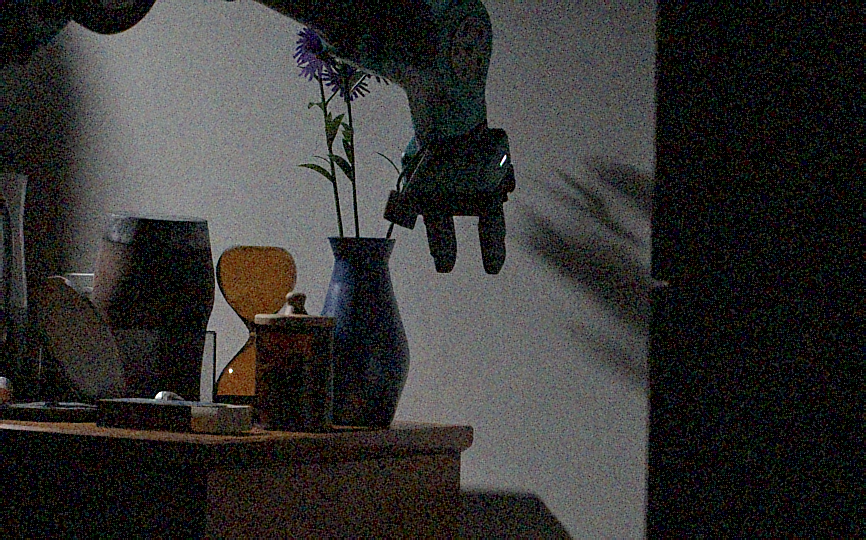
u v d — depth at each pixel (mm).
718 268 1842
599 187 2588
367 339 2548
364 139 2740
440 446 2596
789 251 1806
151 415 2368
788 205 1806
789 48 1803
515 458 2647
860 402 1780
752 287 1836
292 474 2396
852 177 1780
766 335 1817
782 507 1813
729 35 1828
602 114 2585
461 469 2683
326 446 2417
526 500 2641
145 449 2298
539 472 2632
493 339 2659
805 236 1799
